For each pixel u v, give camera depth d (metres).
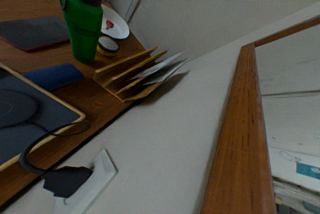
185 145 0.095
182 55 0.646
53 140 0.212
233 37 0.452
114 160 0.134
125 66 0.336
